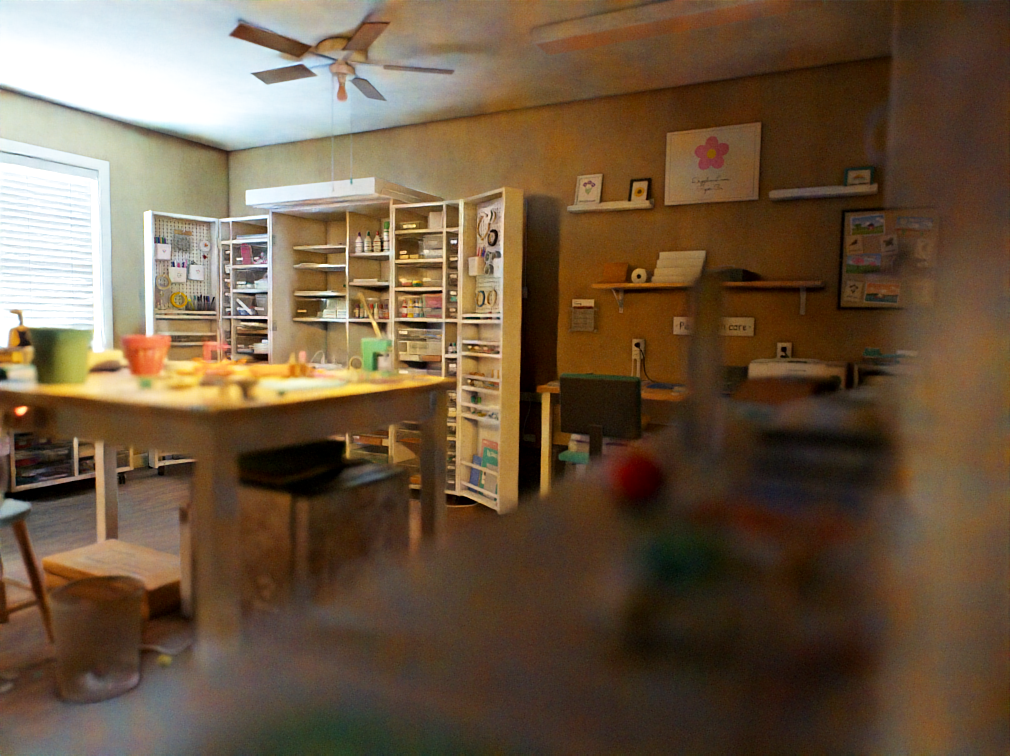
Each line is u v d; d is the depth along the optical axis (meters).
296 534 1.884
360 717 0.310
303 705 0.319
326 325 5.245
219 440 1.536
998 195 0.136
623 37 3.148
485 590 0.468
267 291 4.779
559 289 4.378
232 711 0.319
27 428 1.823
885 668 0.369
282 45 3.228
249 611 1.984
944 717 0.163
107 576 2.173
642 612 0.383
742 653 0.383
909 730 0.214
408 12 3.078
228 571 1.575
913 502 0.228
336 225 5.157
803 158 3.685
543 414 3.803
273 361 4.799
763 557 0.544
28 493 4.304
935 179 0.215
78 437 1.784
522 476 4.253
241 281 5.006
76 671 2.116
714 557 0.378
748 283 3.612
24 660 2.220
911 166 1.433
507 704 0.328
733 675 0.359
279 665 0.362
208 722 0.310
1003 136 0.134
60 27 3.297
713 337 0.921
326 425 1.867
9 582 2.391
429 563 0.518
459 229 4.034
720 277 0.914
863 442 0.939
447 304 4.136
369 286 4.812
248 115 4.674
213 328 5.041
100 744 0.293
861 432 0.939
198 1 3.004
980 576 0.136
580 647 0.387
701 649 0.367
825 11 3.003
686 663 0.371
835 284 3.647
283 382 2.079
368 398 1.938
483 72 3.801
